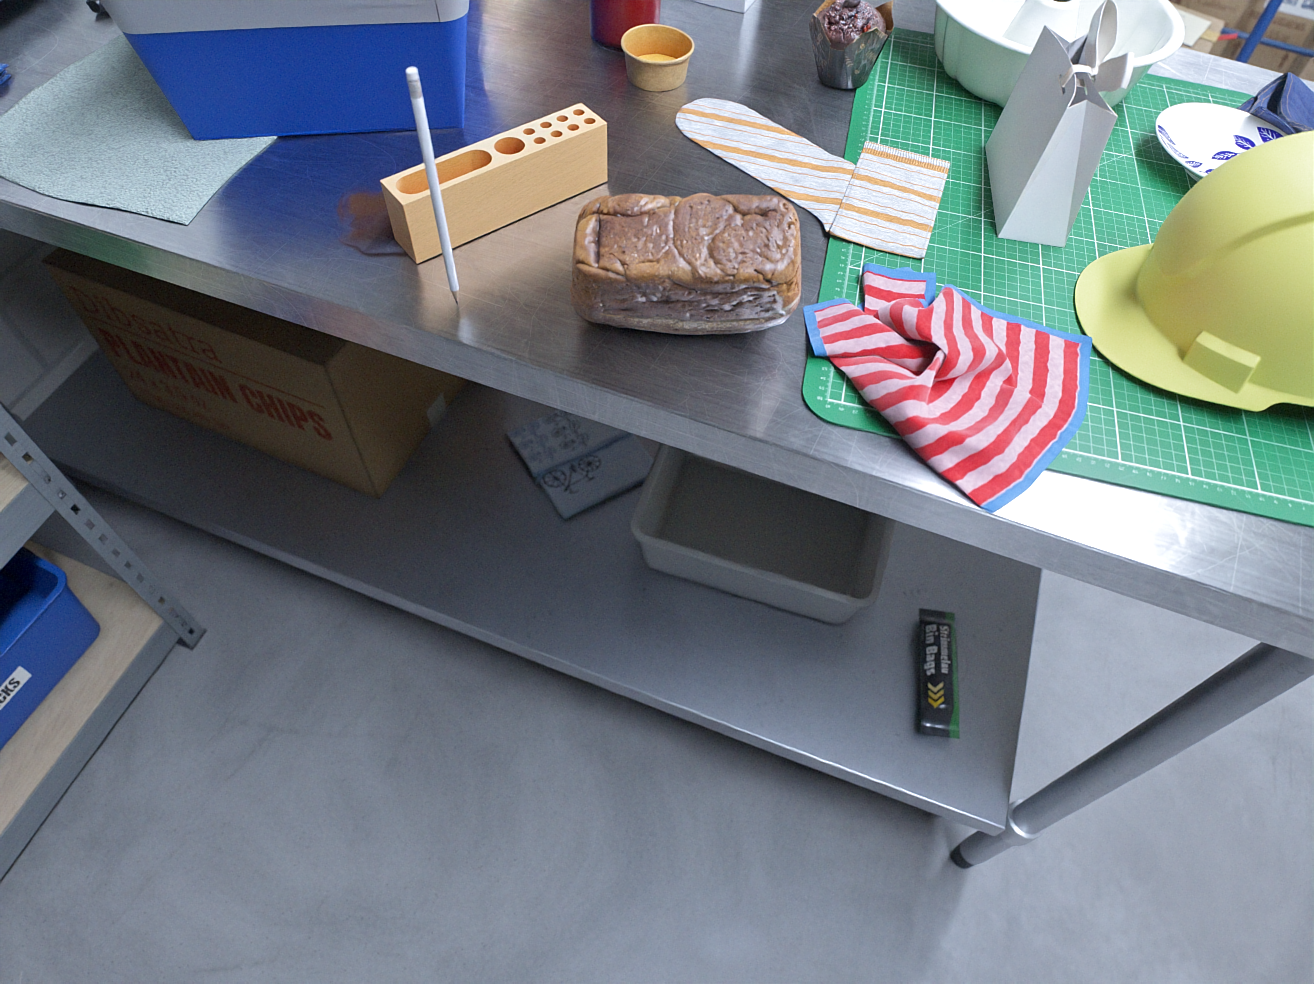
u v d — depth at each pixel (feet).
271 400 3.928
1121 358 2.064
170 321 3.736
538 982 3.821
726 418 1.957
